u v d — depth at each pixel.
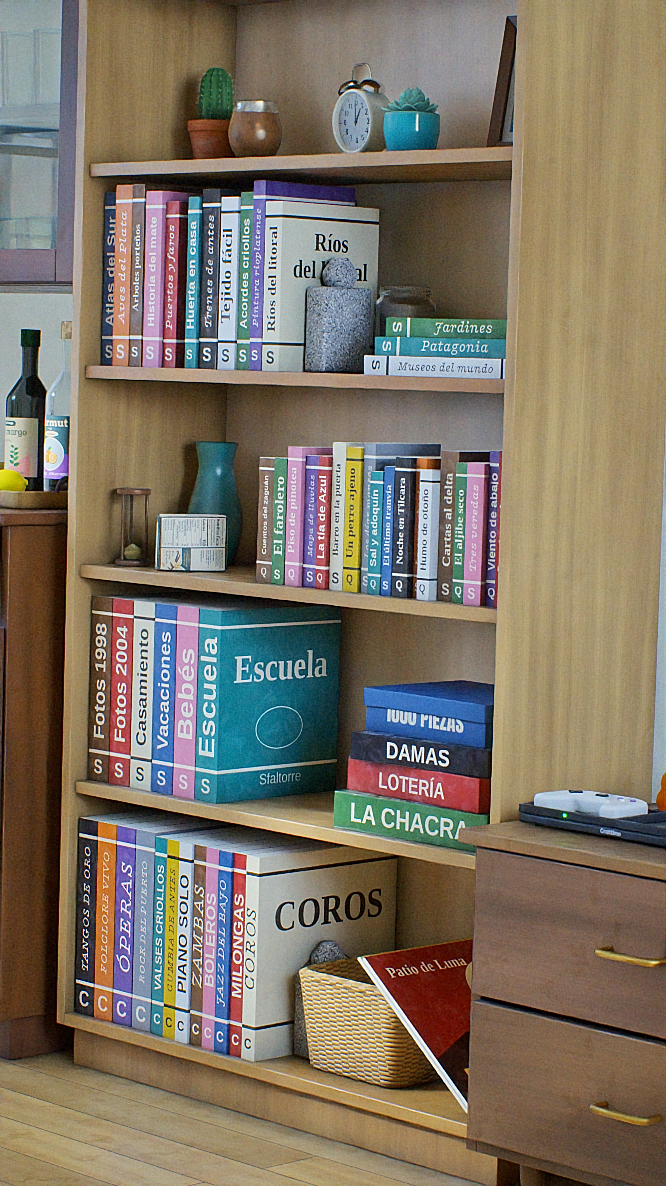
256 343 4.521
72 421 4.775
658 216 4.279
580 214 4.160
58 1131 4.448
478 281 4.571
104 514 4.821
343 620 4.807
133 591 4.877
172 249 4.654
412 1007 4.315
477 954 3.979
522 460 4.115
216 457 4.830
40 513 4.817
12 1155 4.308
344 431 4.791
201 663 4.626
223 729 4.611
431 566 4.265
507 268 4.528
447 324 4.279
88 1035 4.846
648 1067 3.773
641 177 4.246
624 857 3.790
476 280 4.574
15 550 4.800
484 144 4.553
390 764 4.356
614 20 4.179
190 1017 4.645
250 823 4.524
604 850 3.839
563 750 4.222
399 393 4.700
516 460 4.106
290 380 4.428
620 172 4.213
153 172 4.633
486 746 4.239
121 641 4.761
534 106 4.077
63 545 4.869
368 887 4.687
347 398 4.784
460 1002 4.379
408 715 4.351
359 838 4.356
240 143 4.606
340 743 4.822
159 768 4.705
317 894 4.609
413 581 4.304
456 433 4.615
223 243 4.565
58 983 4.849
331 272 4.505
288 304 4.495
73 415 4.773
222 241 4.567
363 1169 4.288
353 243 4.581
